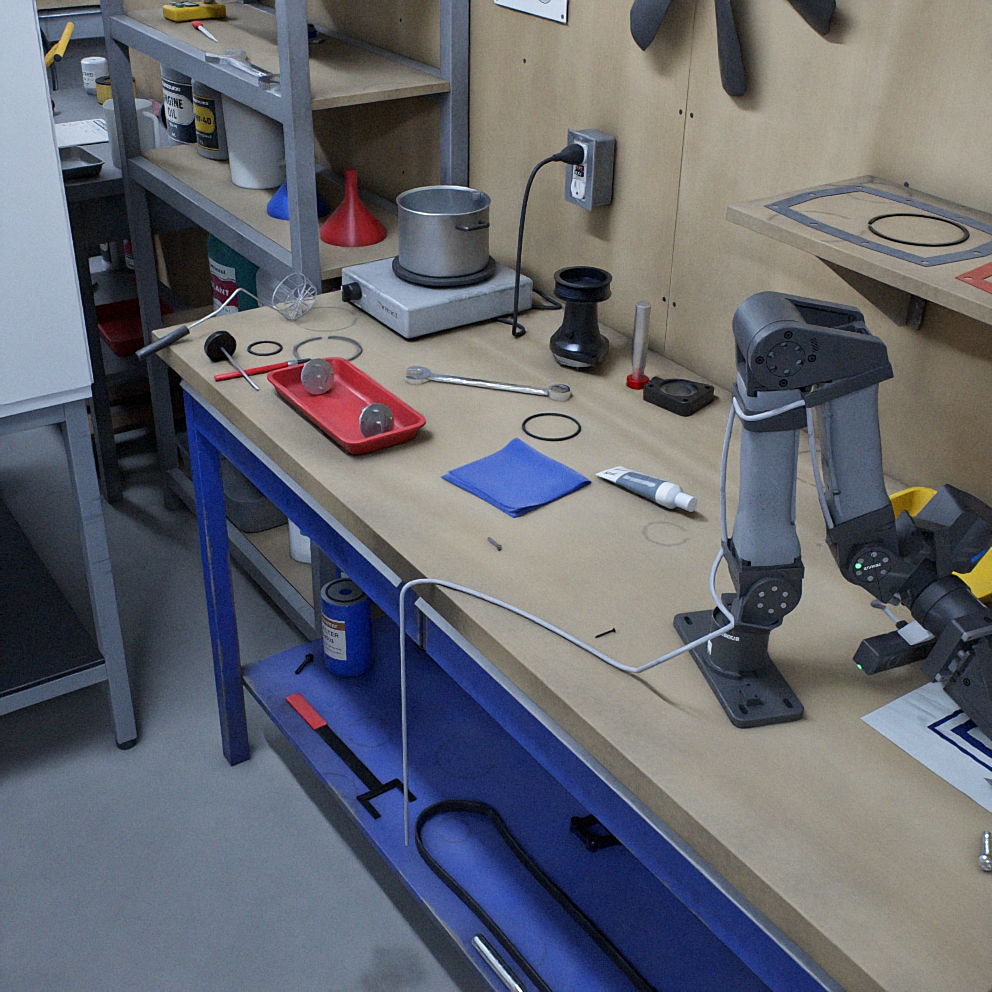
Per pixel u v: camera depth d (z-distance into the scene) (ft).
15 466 11.784
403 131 8.492
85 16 15.949
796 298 4.004
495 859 6.874
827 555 5.209
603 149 6.692
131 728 8.487
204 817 8.024
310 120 7.227
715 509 5.506
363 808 7.184
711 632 4.476
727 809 3.966
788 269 5.968
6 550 9.190
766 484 4.100
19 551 9.181
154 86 11.977
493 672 4.849
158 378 10.549
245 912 7.386
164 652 9.447
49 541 10.710
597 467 5.807
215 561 7.652
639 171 6.648
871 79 5.303
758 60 5.780
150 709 8.897
